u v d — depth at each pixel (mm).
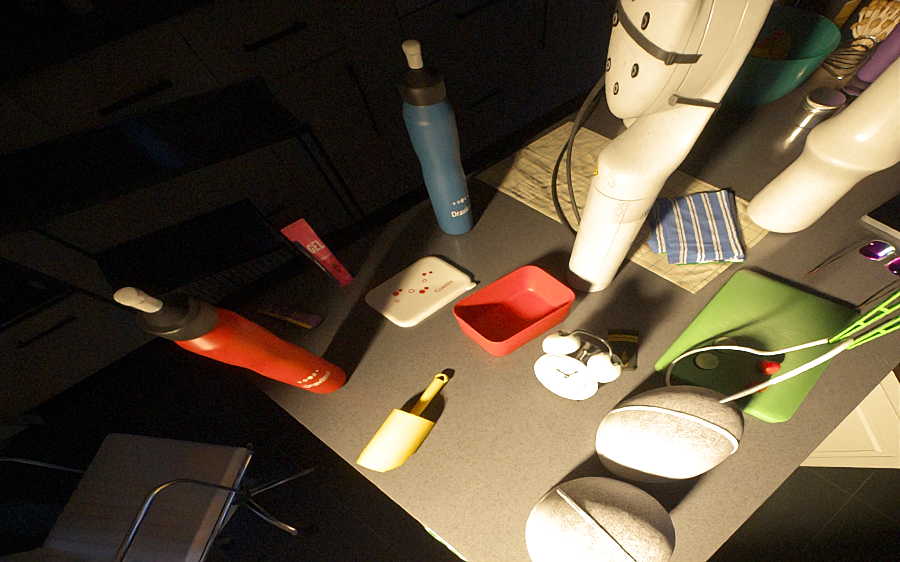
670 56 192
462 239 515
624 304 472
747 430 411
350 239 1052
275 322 474
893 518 1215
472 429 418
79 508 826
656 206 516
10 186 579
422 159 390
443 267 490
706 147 569
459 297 481
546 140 580
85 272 1081
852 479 1261
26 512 1280
